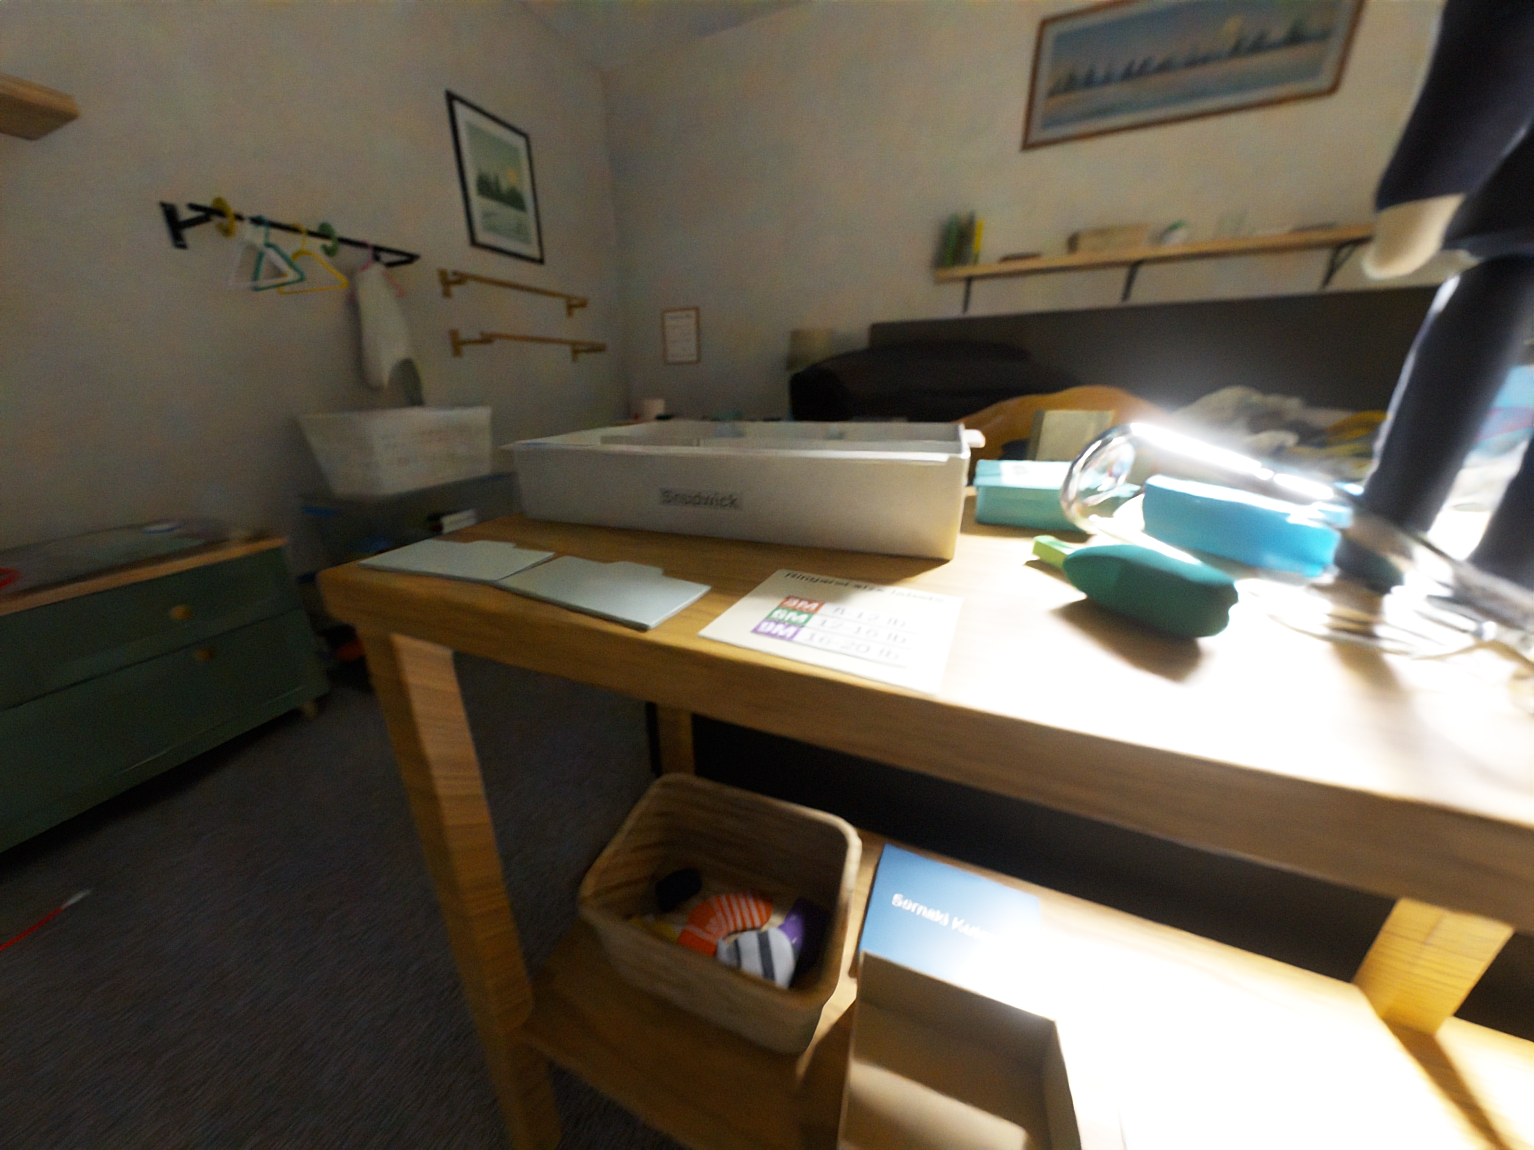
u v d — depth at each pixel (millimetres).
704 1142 429
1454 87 164
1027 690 189
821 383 1879
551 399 2618
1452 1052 474
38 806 946
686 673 228
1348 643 214
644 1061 481
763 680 211
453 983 764
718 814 663
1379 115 1705
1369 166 1746
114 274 1243
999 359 2111
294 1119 624
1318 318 1836
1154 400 2095
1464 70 162
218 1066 675
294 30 1502
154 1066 677
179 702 1109
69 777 977
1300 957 587
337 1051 688
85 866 969
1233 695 183
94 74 1180
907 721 190
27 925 863
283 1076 664
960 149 2175
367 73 1687
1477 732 161
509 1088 521
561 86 2439
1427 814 136
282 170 1514
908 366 1816
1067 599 265
